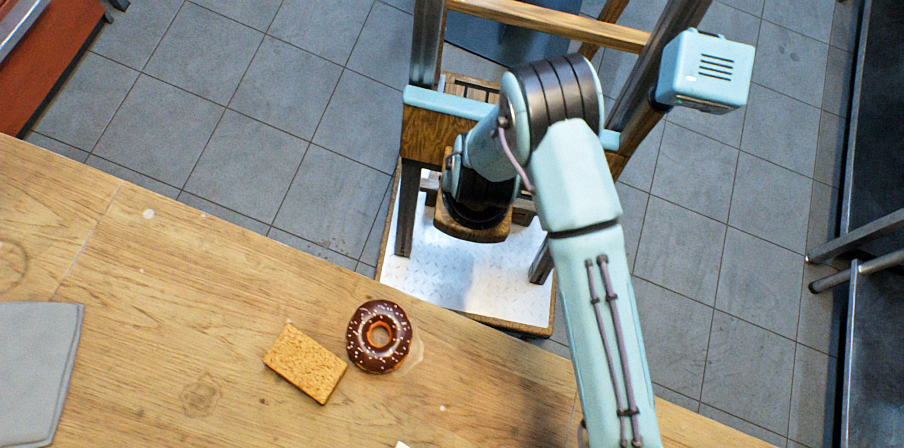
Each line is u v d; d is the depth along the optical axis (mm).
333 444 843
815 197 2159
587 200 567
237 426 833
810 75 2339
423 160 1223
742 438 932
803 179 2177
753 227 2081
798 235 2097
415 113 1108
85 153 1823
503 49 2159
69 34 1790
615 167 1159
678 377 1865
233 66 1990
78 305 850
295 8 2099
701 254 2018
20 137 1798
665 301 1943
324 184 1902
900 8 2228
